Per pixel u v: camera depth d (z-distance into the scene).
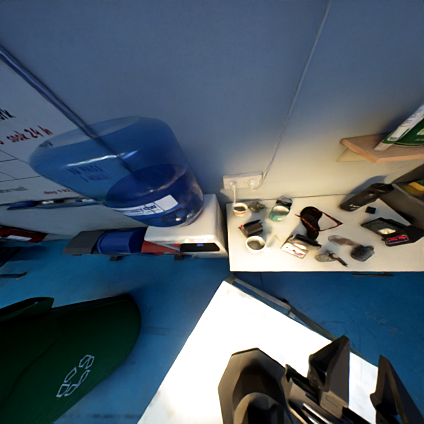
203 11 0.206
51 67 0.263
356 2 0.199
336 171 0.543
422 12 0.207
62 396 0.540
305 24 0.217
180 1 0.198
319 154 0.463
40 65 0.260
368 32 0.224
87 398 0.802
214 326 0.413
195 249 0.747
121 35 0.227
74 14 0.208
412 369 0.693
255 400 0.271
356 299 0.910
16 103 0.311
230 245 0.603
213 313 0.435
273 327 0.390
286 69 0.266
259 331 0.389
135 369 0.852
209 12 0.207
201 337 0.400
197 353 0.379
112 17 0.211
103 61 0.255
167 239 0.487
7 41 0.233
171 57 0.251
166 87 0.292
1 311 0.613
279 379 0.322
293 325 0.387
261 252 0.559
